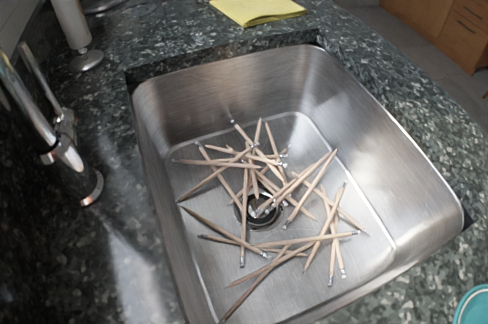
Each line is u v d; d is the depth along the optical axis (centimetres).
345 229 47.0
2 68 15.3
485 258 22.8
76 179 25.5
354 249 44.8
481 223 25.1
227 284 42.6
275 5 51.7
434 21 201.0
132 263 24.8
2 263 18.2
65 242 26.0
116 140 33.5
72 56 46.6
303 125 61.1
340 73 47.3
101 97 38.6
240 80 52.2
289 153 56.8
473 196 27.9
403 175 39.6
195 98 51.8
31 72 22.4
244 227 46.3
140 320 21.8
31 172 28.2
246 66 50.3
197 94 51.3
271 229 47.7
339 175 53.4
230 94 54.0
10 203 22.2
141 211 27.9
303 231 47.2
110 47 47.0
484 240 24.0
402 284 22.5
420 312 20.8
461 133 32.9
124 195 29.0
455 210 30.7
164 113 51.6
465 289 21.3
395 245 44.2
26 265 21.6
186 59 45.0
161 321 21.8
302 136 59.3
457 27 180.7
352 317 21.3
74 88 40.5
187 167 55.6
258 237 47.0
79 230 26.7
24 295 19.5
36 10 40.1
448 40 195.4
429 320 20.3
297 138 59.0
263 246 43.6
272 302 40.7
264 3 52.7
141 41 47.3
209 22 50.2
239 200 50.9
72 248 25.6
